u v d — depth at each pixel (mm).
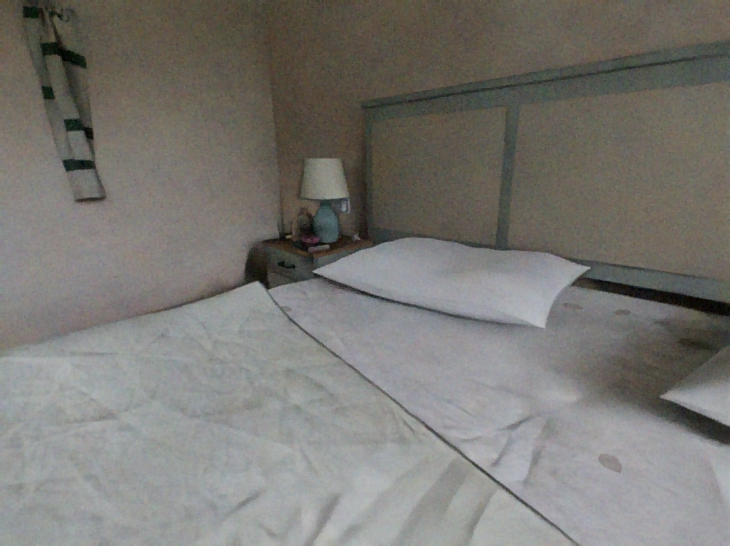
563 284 1021
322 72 1975
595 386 706
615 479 505
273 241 1984
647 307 1039
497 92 1298
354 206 2029
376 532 435
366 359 819
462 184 1462
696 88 942
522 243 1345
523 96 1241
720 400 529
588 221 1180
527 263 1047
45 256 1742
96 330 857
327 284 1296
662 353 814
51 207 1722
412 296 1024
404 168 1644
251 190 2372
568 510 463
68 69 1653
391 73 1668
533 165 1260
